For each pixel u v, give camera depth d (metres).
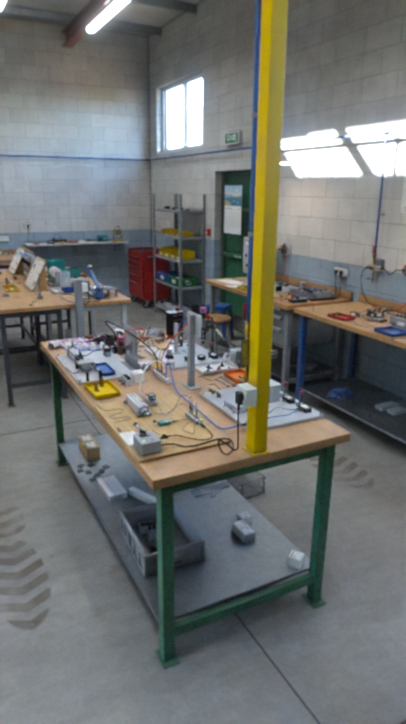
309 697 2.048
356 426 4.460
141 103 8.681
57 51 7.920
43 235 8.551
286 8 1.638
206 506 3.001
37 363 5.981
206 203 7.448
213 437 2.187
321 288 5.299
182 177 8.010
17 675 2.126
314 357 5.743
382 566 2.783
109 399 2.603
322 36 4.997
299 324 5.021
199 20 6.973
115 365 3.069
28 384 4.820
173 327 3.599
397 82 4.307
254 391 1.979
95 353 3.289
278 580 2.442
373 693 2.065
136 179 8.984
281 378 5.106
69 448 3.655
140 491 3.076
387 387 4.850
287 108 5.602
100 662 2.194
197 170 7.559
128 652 2.245
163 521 1.991
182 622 2.207
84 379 2.837
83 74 8.169
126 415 2.390
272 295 1.905
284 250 5.853
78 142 8.408
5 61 7.651
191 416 2.345
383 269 4.627
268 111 1.705
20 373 5.650
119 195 8.928
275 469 3.756
